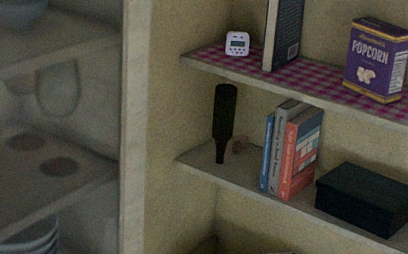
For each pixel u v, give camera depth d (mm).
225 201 2221
